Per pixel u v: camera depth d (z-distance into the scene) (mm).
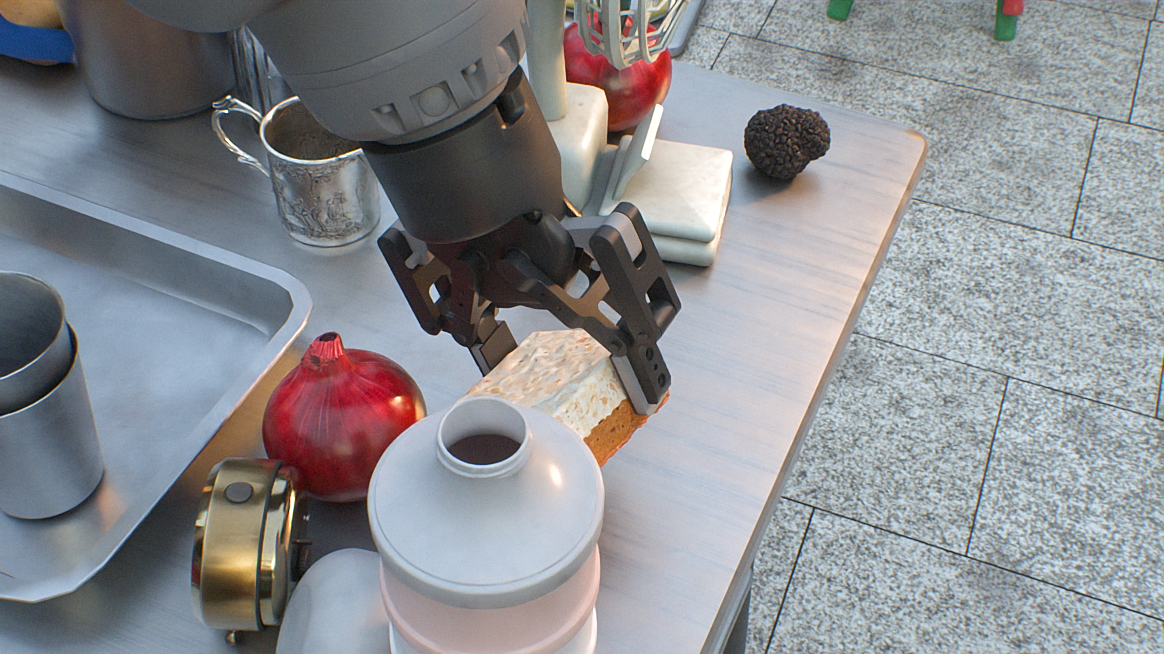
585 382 591
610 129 841
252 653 606
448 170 531
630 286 552
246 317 742
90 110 866
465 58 501
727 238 799
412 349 733
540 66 739
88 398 634
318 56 493
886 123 877
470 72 505
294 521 579
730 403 711
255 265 732
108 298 752
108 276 764
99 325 738
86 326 737
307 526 652
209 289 746
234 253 737
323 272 772
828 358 736
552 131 759
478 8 497
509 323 748
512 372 631
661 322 569
